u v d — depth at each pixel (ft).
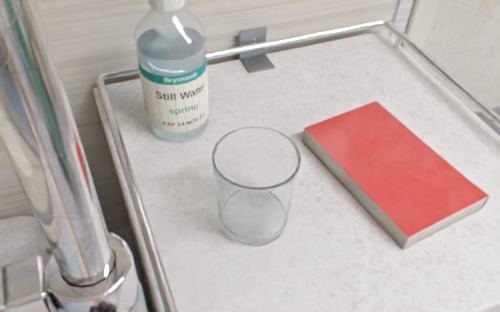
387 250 1.592
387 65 2.333
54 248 0.880
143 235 1.496
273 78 2.222
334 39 2.515
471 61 3.080
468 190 1.694
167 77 1.672
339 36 2.515
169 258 1.534
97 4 1.921
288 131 1.975
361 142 1.841
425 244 1.616
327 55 2.372
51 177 0.744
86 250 0.892
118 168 1.794
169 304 1.330
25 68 0.616
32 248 2.195
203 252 1.554
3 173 2.161
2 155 2.097
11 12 0.567
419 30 2.656
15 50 0.596
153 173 1.782
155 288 1.460
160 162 1.822
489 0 2.769
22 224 2.268
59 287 0.959
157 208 1.670
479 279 1.534
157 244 1.568
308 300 1.454
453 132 2.014
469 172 1.857
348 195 1.749
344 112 2.075
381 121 1.931
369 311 1.439
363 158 1.781
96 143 2.376
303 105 2.096
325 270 1.528
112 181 2.587
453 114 2.095
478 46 3.007
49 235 0.852
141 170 1.790
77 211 0.819
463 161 1.897
